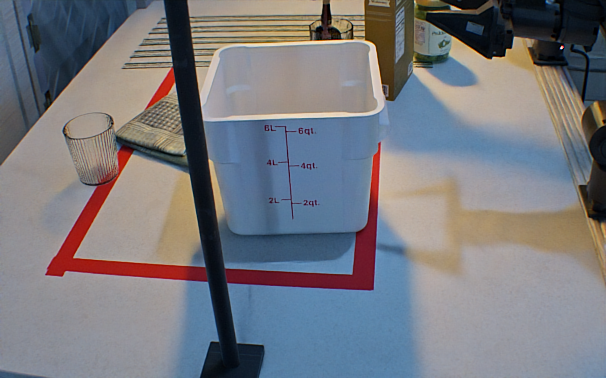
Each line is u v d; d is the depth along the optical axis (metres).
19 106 1.497
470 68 1.315
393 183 1.008
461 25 0.756
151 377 0.727
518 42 1.414
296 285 0.840
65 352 0.760
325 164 0.845
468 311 0.785
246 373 0.712
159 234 0.937
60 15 1.623
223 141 0.823
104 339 0.776
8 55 1.433
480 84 1.257
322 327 0.779
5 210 1.003
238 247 0.906
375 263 0.865
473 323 0.768
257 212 0.892
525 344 0.734
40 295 0.842
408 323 0.776
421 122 1.151
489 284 0.819
